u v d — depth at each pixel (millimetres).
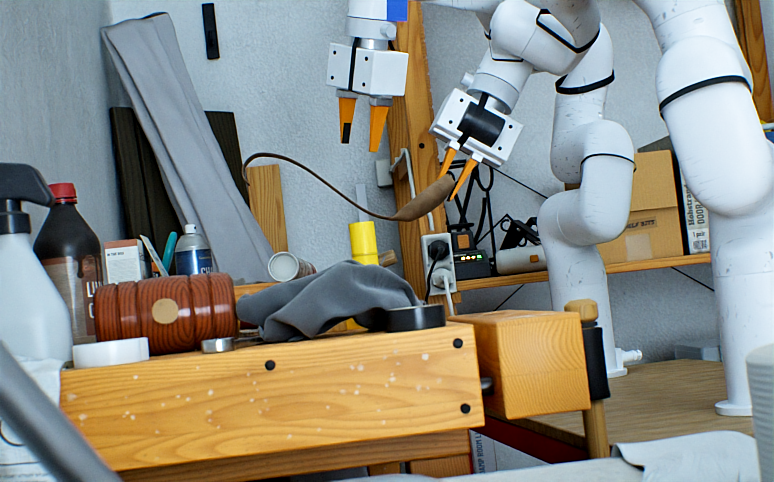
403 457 1171
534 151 2975
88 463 568
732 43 1456
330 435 1052
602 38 2126
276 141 2936
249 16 2948
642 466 1000
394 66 1869
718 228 1464
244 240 2649
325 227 2933
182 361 1047
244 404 1049
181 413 1045
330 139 2945
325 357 1055
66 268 1442
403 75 1882
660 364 2257
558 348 1071
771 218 1440
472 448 2302
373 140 1897
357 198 2920
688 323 2979
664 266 2454
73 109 2259
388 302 1129
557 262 2124
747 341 1423
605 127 2072
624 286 2973
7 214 1121
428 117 2436
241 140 2931
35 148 1887
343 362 1056
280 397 1051
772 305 1415
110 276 1724
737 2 2981
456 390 1061
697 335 2979
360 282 1131
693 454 984
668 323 2975
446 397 1060
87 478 568
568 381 1070
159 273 1976
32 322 1108
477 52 2977
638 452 1023
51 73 2097
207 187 2660
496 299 2951
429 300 2418
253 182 2911
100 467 573
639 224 2506
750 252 1422
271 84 2943
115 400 1042
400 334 1061
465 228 2776
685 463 970
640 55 3003
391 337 1060
